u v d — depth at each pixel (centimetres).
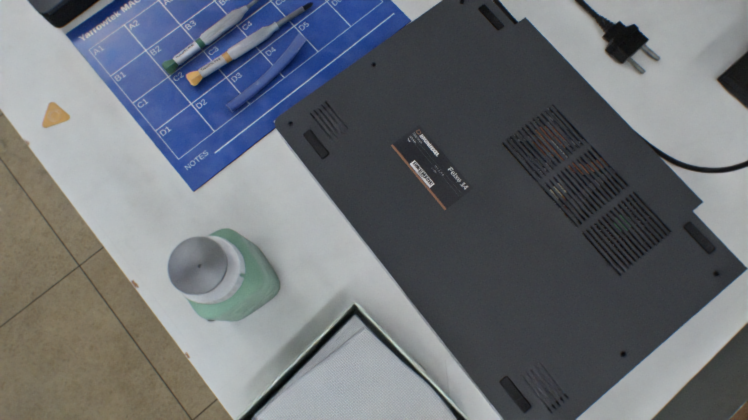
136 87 46.7
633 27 45.9
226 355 41.4
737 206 43.6
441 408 36.7
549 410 38.8
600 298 39.8
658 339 39.0
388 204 41.7
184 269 32.9
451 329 39.4
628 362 38.7
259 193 44.5
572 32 47.6
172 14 48.4
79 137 45.9
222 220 44.0
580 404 38.0
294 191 44.5
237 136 45.5
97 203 44.5
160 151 45.5
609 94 46.1
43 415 114.6
